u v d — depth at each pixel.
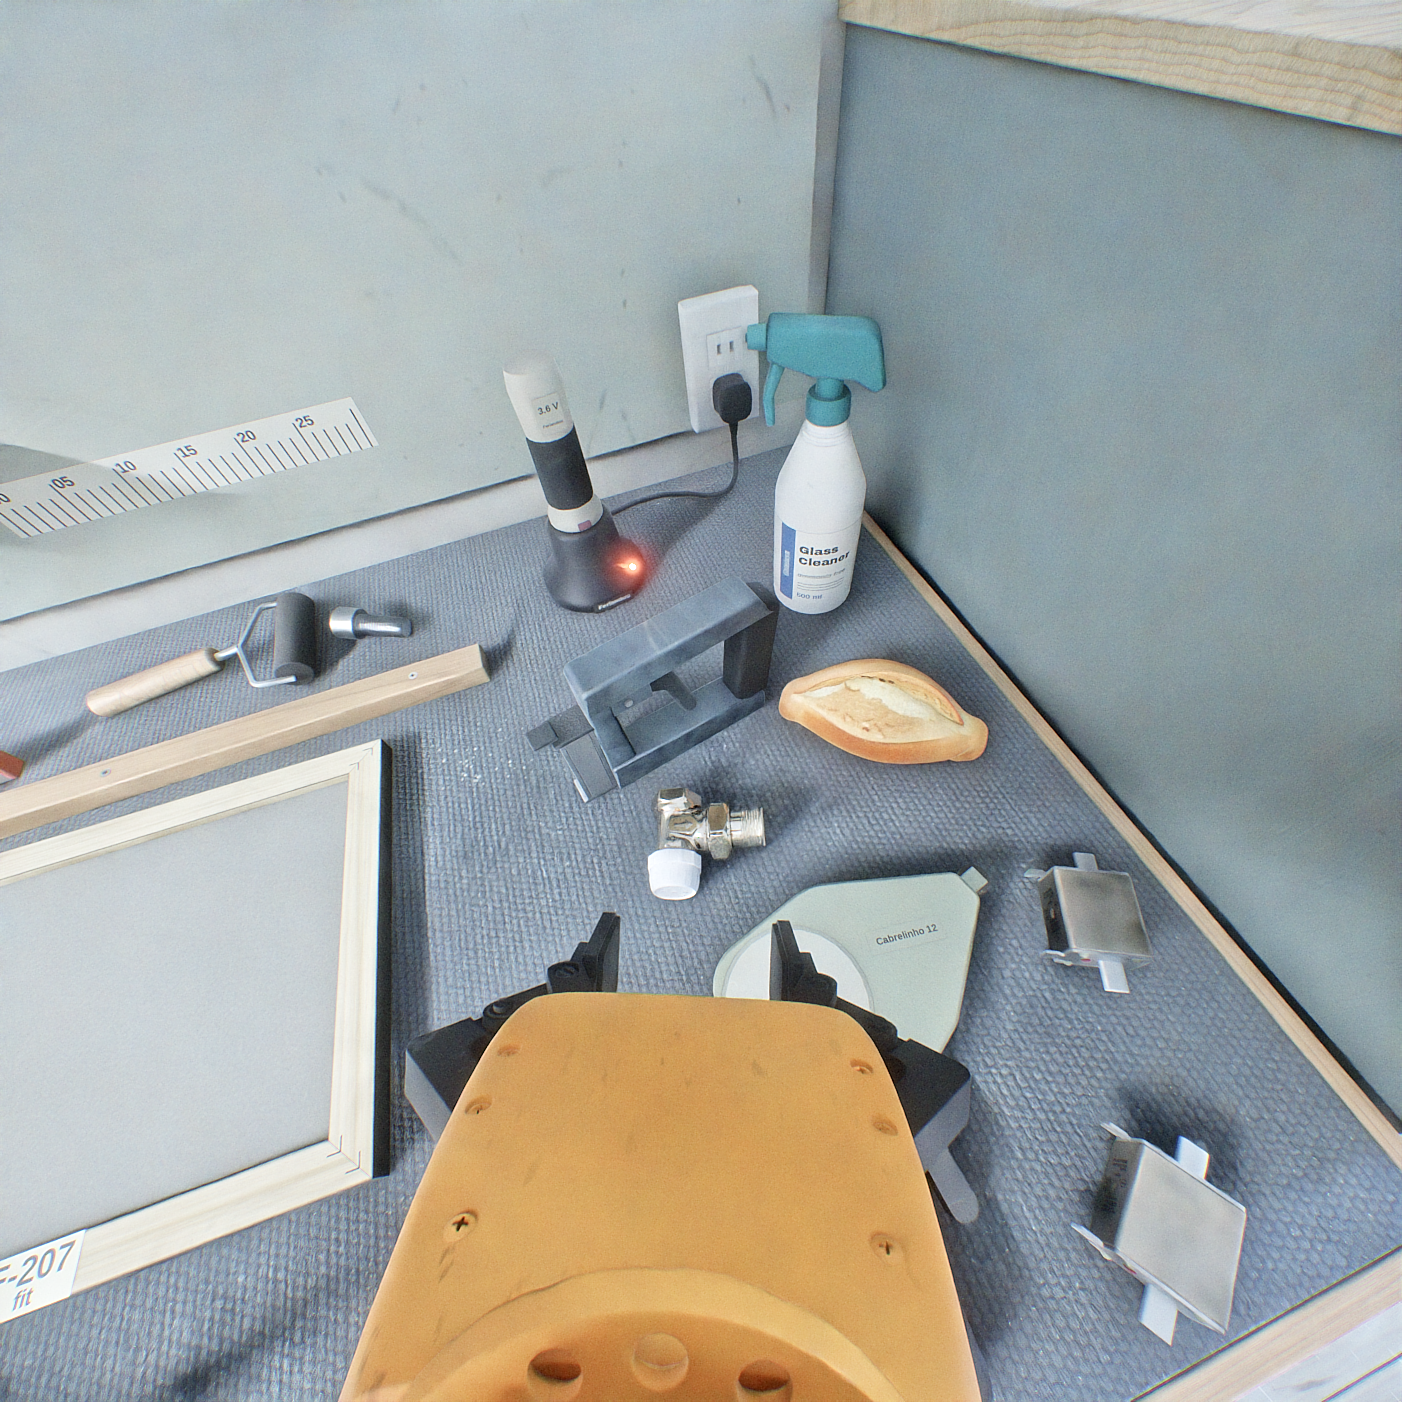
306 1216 0.319
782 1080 0.127
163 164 0.369
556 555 0.543
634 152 0.442
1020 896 0.384
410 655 0.554
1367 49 0.200
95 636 0.599
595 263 0.487
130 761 0.481
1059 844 0.401
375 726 0.509
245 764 0.497
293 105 0.369
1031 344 0.375
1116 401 0.333
